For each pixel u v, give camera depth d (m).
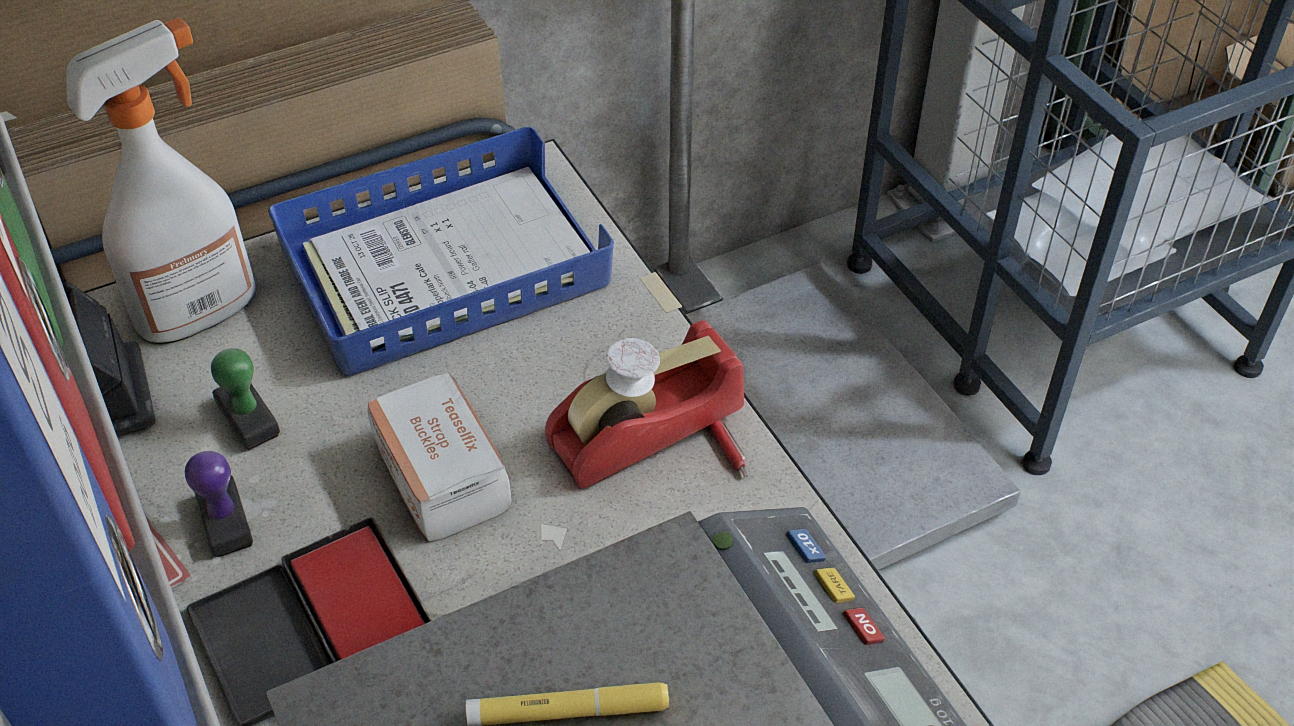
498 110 1.763
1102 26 2.427
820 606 0.978
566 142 2.236
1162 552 2.165
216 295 1.208
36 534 0.250
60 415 0.294
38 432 0.241
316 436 1.150
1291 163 2.507
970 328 2.287
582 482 1.105
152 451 1.140
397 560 1.052
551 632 0.932
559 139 2.225
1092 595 2.114
